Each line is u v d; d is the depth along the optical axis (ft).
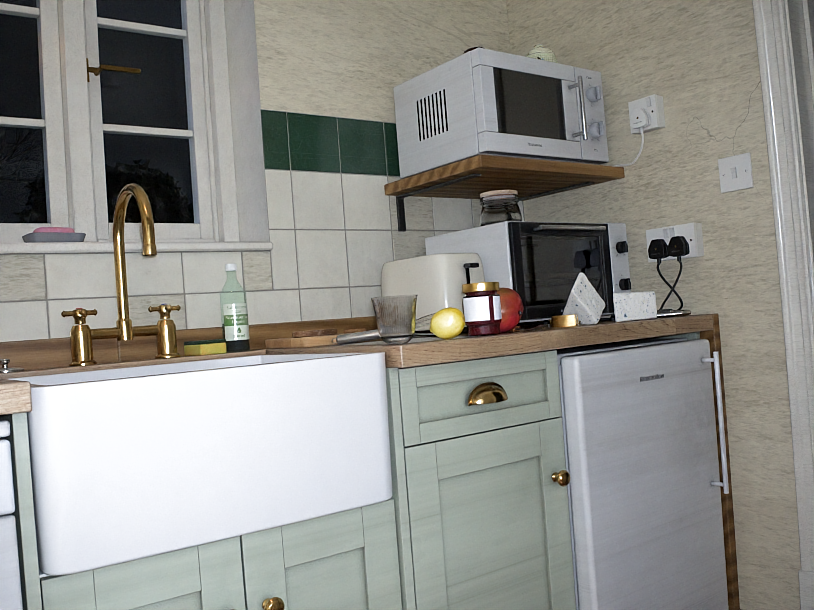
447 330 4.948
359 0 7.156
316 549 4.322
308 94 6.774
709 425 6.275
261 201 6.557
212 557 3.967
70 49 6.151
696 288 6.648
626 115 7.134
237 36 6.787
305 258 6.657
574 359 5.412
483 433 5.050
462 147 6.464
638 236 7.097
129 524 3.649
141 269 5.827
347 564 4.462
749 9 6.131
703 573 6.115
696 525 6.094
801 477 5.927
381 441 4.512
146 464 3.711
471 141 6.373
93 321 5.597
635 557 5.634
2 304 5.249
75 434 3.527
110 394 3.629
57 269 5.474
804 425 5.912
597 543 5.402
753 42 6.122
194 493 3.843
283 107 6.622
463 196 7.594
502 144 6.340
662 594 5.795
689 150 6.635
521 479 5.257
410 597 4.632
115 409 3.639
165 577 3.819
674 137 6.746
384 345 4.722
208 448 3.898
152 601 3.773
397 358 4.574
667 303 6.886
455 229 7.662
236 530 3.963
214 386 3.933
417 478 4.717
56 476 3.475
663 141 6.836
